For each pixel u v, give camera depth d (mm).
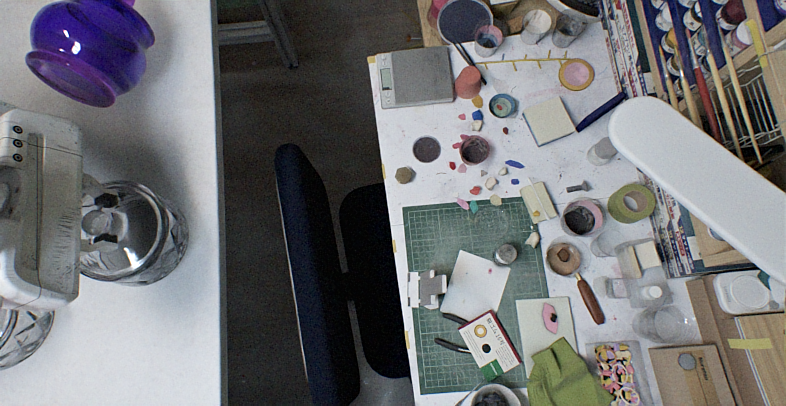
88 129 778
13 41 812
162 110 780
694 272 828
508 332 901
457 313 910
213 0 835
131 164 764
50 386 701
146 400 692
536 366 865
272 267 1648
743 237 556
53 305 554
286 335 1601
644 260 900
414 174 971
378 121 996
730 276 816
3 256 514
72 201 592
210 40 802
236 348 1599
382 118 997
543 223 941
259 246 1665
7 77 800
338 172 1708
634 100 593
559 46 1006
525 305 904
